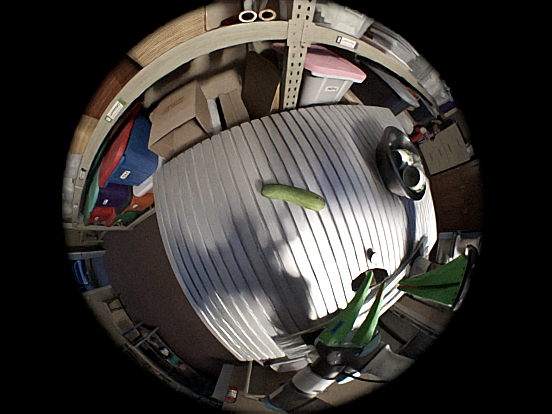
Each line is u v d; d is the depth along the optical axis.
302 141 0.362
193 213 0.334
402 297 0.970
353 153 0.368
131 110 0.322
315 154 0.366
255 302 0.305
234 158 0.353
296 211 0.337
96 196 0.268
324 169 0.354
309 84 0.485
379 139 0.375
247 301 0.305
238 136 0.363
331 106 0.387
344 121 0.378
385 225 0.334
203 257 0.319
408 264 0.280
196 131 0.699
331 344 0.084
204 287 0.313
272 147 0.358
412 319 0.462
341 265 0.320
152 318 0.940
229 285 0.311
